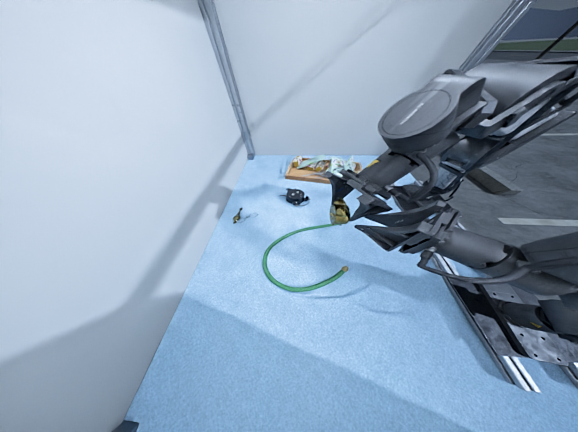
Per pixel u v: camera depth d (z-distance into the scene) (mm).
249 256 503
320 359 330
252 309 399
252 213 635
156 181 327
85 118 212
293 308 397
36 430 184
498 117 141
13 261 163
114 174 250
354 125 760
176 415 286
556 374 303
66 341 205
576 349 303
